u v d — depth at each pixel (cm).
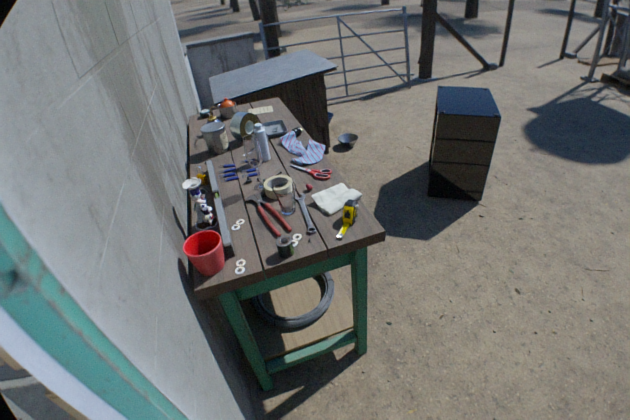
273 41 383.8
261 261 100.7
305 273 114.3
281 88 265.7
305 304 156.2
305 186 124.8
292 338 142.2
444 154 222.7
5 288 27.5
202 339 89.6
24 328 30.7
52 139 38.8
